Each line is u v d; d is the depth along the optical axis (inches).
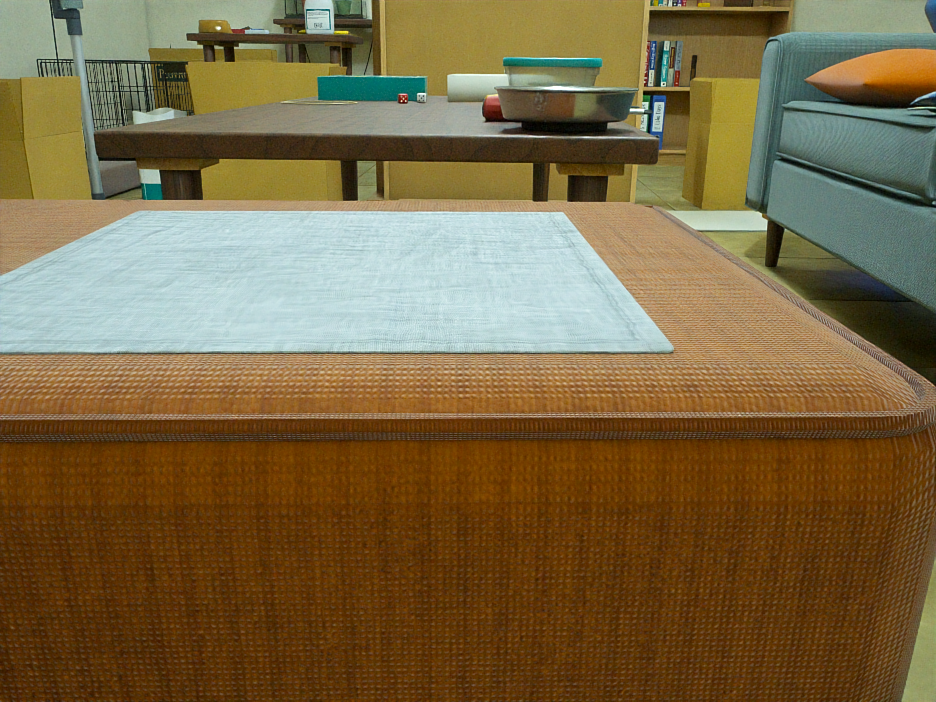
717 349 11.04
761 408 9.85
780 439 9.68
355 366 10.32
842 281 81.85
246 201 22.66
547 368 10.35
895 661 10.64
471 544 9.68
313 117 39.99
